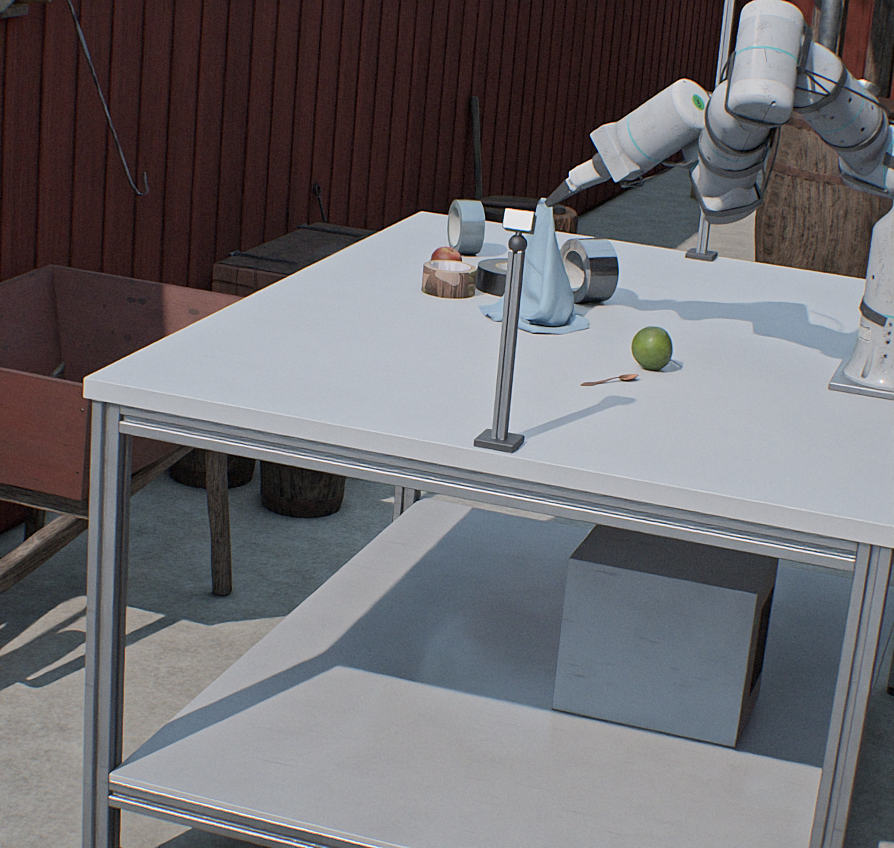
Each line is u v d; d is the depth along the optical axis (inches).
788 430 120.55
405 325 136.77
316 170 242.46
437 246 161.90
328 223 249.53
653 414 121.37
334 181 248.46
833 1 258.27
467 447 112.06
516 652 150.09
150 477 167.14
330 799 125.50
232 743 131.73
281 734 133.65
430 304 143.06
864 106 122.85
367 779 128.53
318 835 122.26
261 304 139.01
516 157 318.62
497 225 172.09
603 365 131.19
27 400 150.93
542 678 145.96
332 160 247.19
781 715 143.03
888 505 108.47
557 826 124.57
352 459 115.34
